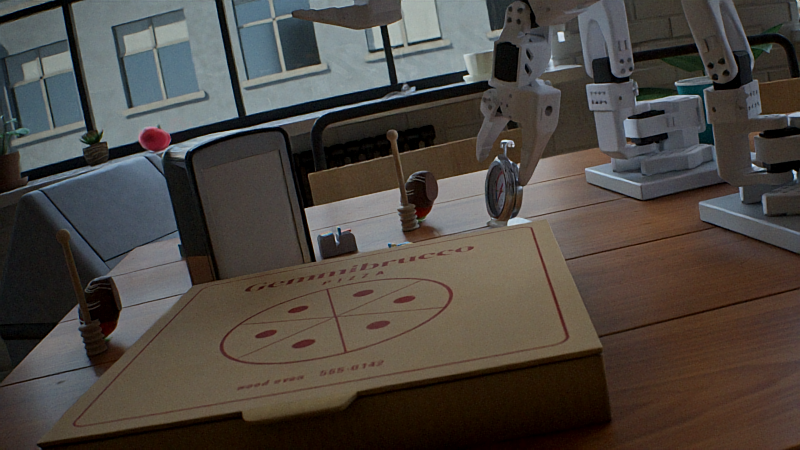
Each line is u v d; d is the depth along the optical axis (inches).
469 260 24.56
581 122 111.21
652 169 36.59
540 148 32.35
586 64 37.03
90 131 98.51
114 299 28.66
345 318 21.25
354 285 24.13
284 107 106.56
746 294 22.64
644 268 26.45
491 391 16.70
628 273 26.24
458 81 109.97
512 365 16.56
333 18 30.24
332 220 43.52
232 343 20.87
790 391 16.82
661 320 21.95
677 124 37.36
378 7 30.53
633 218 32.83
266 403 16.68
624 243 29.61
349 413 16.67
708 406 16.89
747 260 25.43
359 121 97.36
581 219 34.12
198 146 28.00
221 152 28.55
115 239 54.75
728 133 27.84
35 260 53.06
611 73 35.76
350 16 30.45
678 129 37.60
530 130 31.72
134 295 35.46
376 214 42.87
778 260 24.92
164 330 23.14
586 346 16.74
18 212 52.35
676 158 36.43
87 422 17.21
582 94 110.26
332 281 25.01
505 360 16.77
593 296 24.72
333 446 16.84
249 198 29.43
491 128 33.55
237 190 29.13
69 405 23.27
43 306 54.16
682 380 18.28
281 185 30.07
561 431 17.01
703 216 30.43
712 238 28.35
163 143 96.57
